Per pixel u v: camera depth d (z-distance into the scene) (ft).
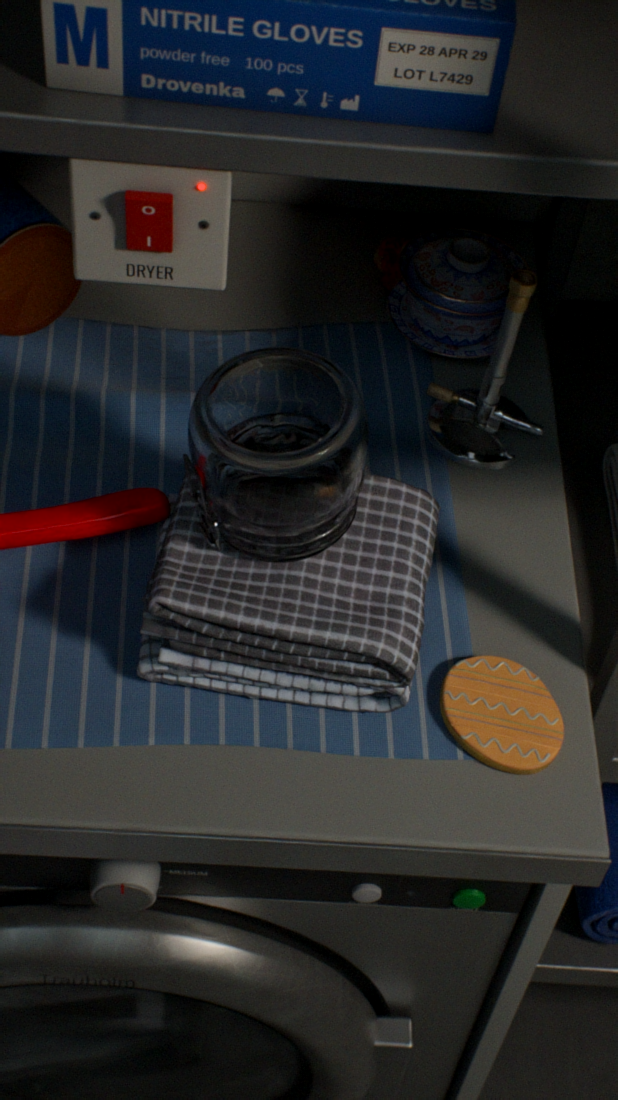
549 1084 5.394
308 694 3.241
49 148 2.708
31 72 2.738
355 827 3.093
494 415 3.744
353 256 4.232
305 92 2.690
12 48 2.779
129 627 3.360
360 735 3.228
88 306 4.013
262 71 2.662
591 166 2.719
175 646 3.156
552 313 4.572
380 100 2.694
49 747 3.148
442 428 3.785
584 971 4.475
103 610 3.384
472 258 3.825
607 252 4.529
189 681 3.230
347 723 3.244
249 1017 3.727
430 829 3.105
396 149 2.697
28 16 2.846
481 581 3.530
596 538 4.039
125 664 3.296
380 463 3.737
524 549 3.603
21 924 3.500
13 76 2.726
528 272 3.478
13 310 3.785
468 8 2.590
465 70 2.641
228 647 3.123
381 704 3.227
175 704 3.239
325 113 2.720
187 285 2.957
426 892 3.475
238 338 3.977
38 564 3.450
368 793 3.146
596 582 3.943
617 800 4.522
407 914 3.588
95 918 3.505
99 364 3.873
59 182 4.305
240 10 2.578
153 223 2.821
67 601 3.391
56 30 2.626
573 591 3.535
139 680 3.272
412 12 2.569
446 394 3.774
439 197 4.321
